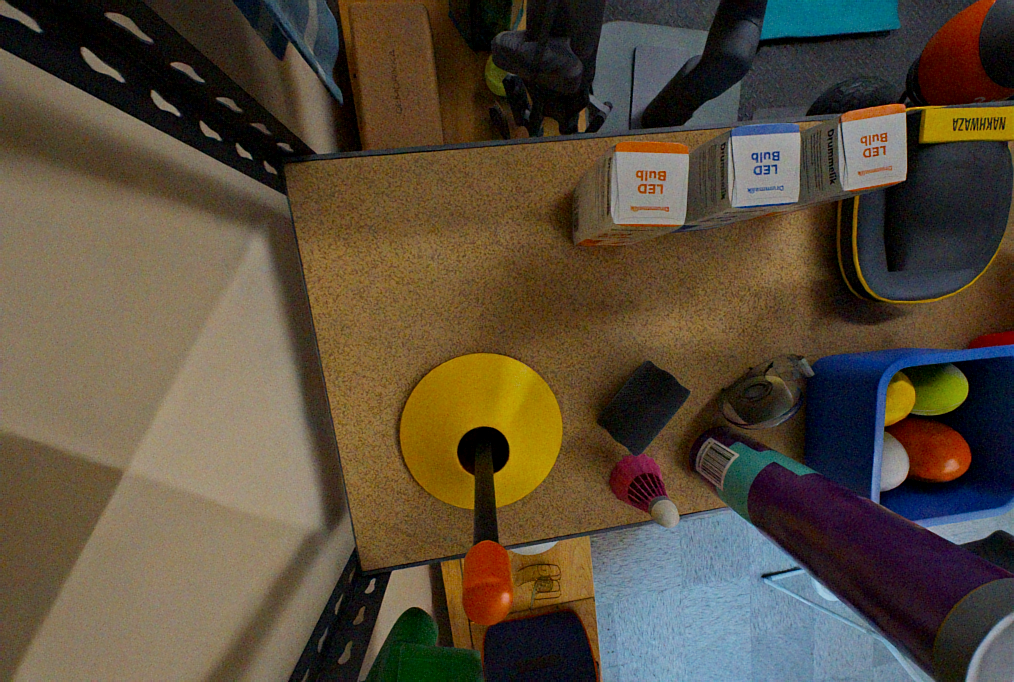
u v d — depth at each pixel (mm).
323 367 380
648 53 960
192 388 274
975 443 406
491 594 177
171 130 225
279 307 407
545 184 379
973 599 192
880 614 225
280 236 428
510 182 375
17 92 188
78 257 207
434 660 397
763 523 318
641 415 366
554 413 403
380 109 572
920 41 1348
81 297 206
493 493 271
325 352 378
